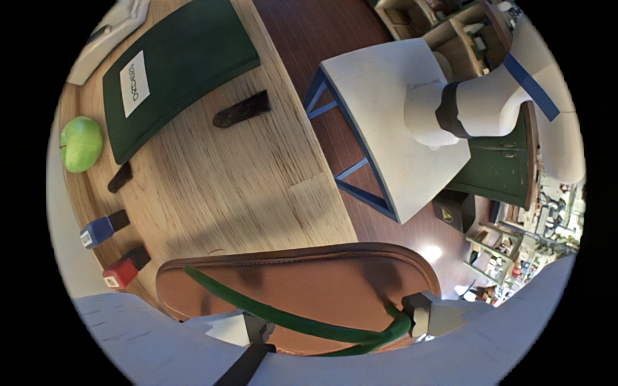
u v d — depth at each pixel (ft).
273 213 0.579
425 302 0.171
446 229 4.942
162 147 0.450
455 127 0.763
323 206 0.612
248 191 0.549
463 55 2.413
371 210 4.047
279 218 0.587
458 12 1.205
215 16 0.339
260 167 0.544
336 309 0.264
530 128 1.130
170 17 0.279
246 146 0.522
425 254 4.893
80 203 0.255
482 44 1.464
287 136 0.544
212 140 0.493
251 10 0.411
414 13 2.747
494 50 1.514
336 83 0.981
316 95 1.436
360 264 0.300
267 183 0.558
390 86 1.056
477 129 0.637
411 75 1.074
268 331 0.210
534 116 1.162
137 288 0.447
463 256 5.778
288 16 2.772
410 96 1.048
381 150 1.124
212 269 0.341
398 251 0.309
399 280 0.268
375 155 1.121
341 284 0.287
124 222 0.408
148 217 0.472
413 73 1.074
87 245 0.201
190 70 0.373
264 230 0.583
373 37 3.261
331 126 3.495
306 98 1.658
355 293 0.273
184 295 0.308
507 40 0.741
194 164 0.492
